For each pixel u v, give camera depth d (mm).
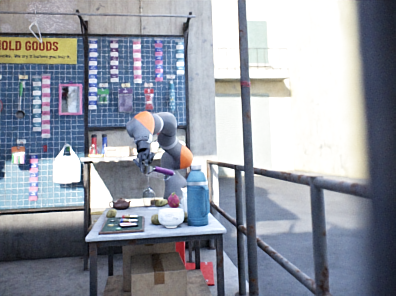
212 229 1790
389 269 175
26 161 3477
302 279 1472
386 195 176
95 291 1695
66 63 3600
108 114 3623
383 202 178
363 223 195
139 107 3666
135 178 3650
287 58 13356
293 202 6456
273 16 13427
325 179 1285
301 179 1461
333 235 4030
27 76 3540
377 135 182
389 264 175
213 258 3318
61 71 3597
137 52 3707
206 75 3846
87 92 3620
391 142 176
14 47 3544
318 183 1315
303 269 2956
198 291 2177
